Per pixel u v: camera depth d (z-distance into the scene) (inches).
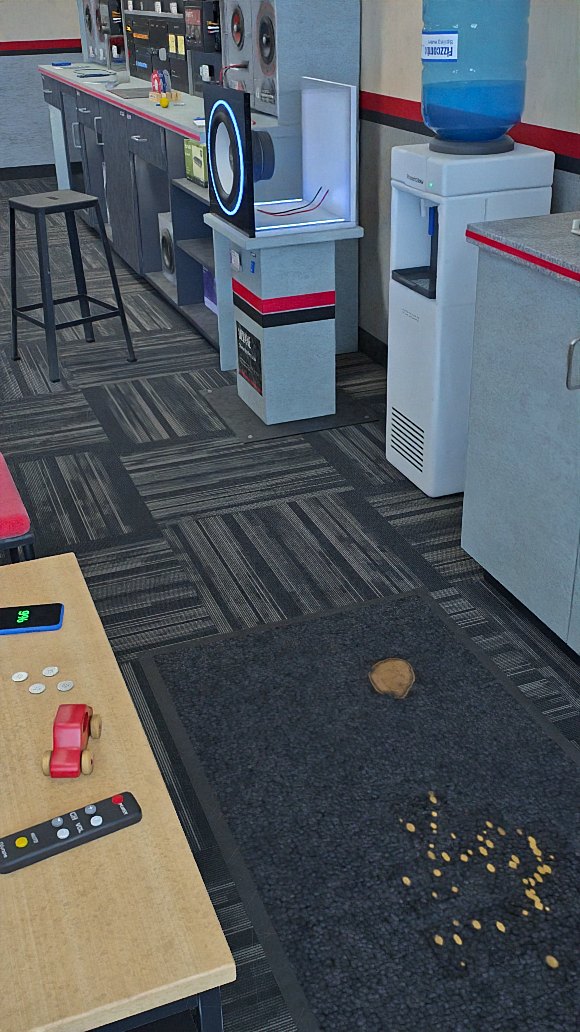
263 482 124.52
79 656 62.72
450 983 61.91
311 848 71.76
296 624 96.66
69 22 308.84
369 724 83.50
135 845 48.89
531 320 82.10
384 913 66.64
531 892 67.85
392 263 116.22
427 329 110.76
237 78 163.71
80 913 45.39
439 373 111.27
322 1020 59.91
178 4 186.21
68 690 59.69
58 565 72.60
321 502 119.42
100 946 43.81
